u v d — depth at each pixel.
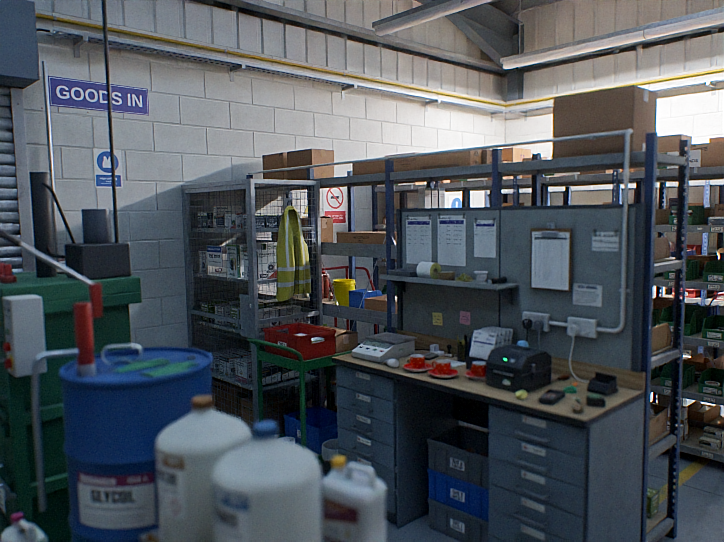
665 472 4.057
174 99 4.751
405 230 3.883
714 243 6.147
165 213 4.755
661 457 4.303
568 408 2.627
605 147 2.988
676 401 3.209
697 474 4.019
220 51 4.955
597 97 2.996
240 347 5.296
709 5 6.142
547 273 3.147
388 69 6.527
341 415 3.644
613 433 2.658
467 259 3.543
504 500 2.824
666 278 4.247
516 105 7.674
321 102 5.747
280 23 5.573
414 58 6.794
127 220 4.559
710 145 4.045
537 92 7.626
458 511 3.229
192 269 4.941
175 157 4.785
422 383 3.114
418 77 6.857
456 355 3.606
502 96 7.995
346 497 1.816
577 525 2.560
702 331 4.094
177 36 4.888
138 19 4.666
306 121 5.640
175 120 4.766
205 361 2.482
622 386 2.928
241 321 4.315
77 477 2.233
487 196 7.568
